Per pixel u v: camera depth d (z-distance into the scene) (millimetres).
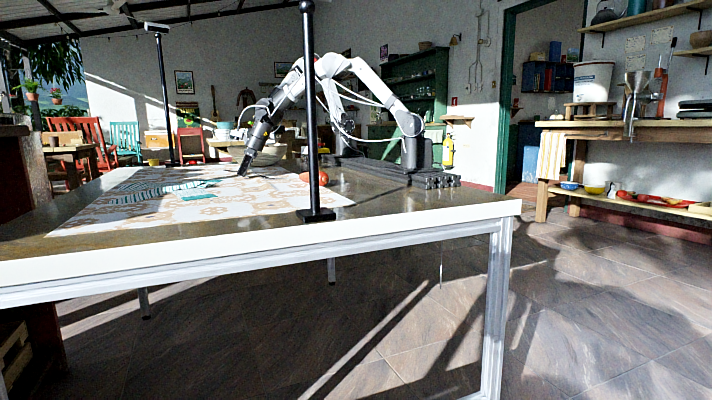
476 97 4612
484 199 810
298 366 1390
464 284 2070
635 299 1855
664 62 2760
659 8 2619
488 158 4532
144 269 554
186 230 607
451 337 1560
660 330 1576
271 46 9552
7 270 481
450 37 4940
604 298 1873
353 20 7617
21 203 1206
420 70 5296
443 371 1346
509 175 5650
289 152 2777
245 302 1904
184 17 8691
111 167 4791
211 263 591
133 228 625
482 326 1639
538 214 3309
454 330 1612
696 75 2592
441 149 5238
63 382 1317
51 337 1309
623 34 3000
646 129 2458
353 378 1318
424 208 734
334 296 1954
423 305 1840
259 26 9349
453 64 4941
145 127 8750
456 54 4867
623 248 2599
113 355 1473
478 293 1958
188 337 1594
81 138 3575
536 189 4930
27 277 491
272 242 612
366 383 1291
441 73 5011
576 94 3120
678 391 1218
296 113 10129
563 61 5509
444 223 740
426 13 5362
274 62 9638
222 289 2062
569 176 3583
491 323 874
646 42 2855
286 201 818
